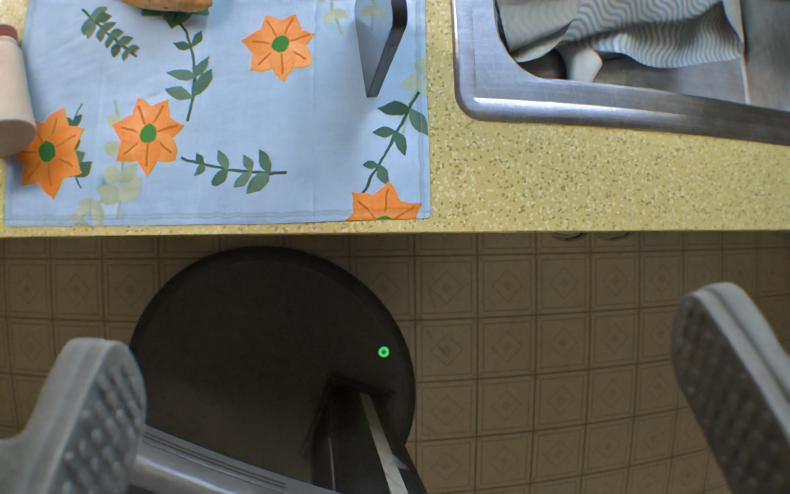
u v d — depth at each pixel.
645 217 0.484
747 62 0.699
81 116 0.423
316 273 1.097
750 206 0.501
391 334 1.113
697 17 0.666
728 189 0.498
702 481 1.479
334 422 0.875
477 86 0.464
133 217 0.428
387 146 0.455
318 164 0.448
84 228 0.423
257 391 1.077
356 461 0.669
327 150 0.449
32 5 0.416
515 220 0.468
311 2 0.449
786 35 0.609
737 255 1.502
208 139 0.437
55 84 0.420
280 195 0.444
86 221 0.423
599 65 0.637
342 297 1.102
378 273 1.367
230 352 1.072
